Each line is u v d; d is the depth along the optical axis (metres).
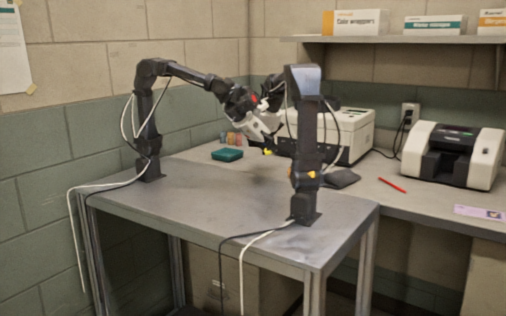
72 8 1.334
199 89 1.911
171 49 1.723
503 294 1.182
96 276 1.422
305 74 1.057
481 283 1.209
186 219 1.161
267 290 1.831
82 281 1.505
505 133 1.483
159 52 1.671
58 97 1.347
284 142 1.752
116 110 1.546
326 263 0.944
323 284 0.953
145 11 1.578
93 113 1.466
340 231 1.082
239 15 2.063
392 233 1.935
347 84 1.923
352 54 1.870
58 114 1.357
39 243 1.380
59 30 1.311
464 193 1.367
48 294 1.441
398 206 1.272
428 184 1.449
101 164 1.532
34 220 1.351
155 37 1.641
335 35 1.671
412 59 1.729
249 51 2.186
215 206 1.245
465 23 1.484
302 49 2.006
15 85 1.226
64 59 1.341
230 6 1.993
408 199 1.323
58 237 1.435
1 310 1.311
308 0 1.919
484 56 1.577
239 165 1.674
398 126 1.841
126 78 1.558
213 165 1.678
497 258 1.164
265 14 2.069
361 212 1.194
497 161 1.420
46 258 1.411
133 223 1.714
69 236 1.471
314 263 0.935
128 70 1.560
